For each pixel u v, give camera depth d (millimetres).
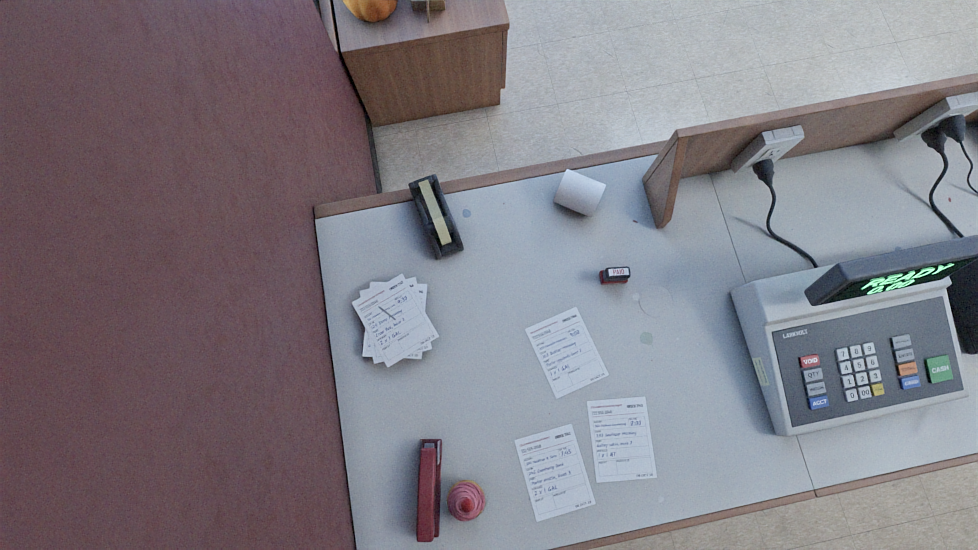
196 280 509
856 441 869
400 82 1789
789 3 2174
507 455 864
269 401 620
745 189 980
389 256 948
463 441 869
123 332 390
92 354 355
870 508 1695
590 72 2093
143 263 430
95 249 378
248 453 544
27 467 290
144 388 401
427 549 829
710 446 867
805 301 834
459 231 960
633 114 2047
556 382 892
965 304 886
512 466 860
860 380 835
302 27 1191
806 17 2157
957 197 977
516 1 2176
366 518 840
